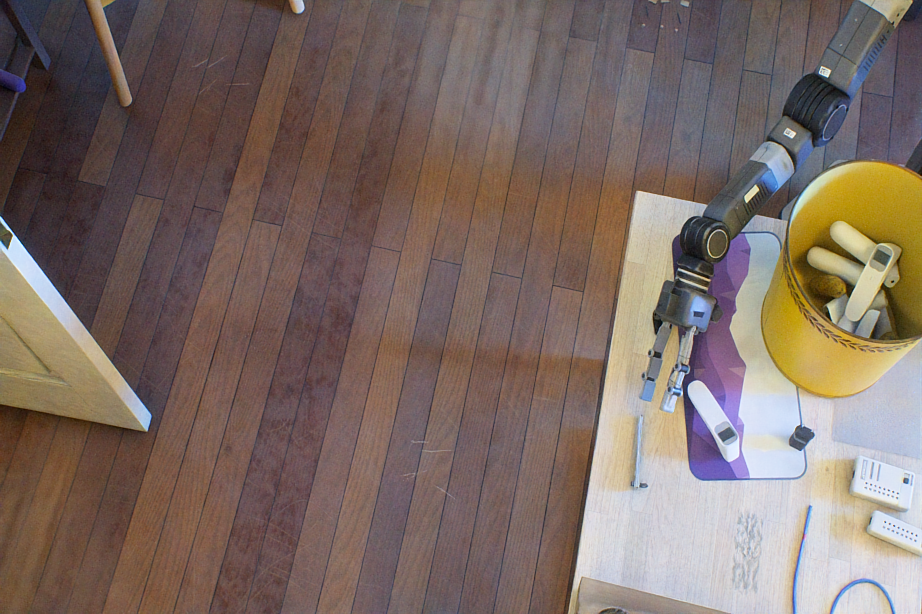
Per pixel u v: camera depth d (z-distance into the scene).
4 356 2.655
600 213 3.168
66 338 2.445
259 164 3.236
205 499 2.903
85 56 3.367
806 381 2.164
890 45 3.342
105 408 2.842
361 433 2.957
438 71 3.336
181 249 3.147
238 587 2.826
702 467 2.149
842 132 3.245
